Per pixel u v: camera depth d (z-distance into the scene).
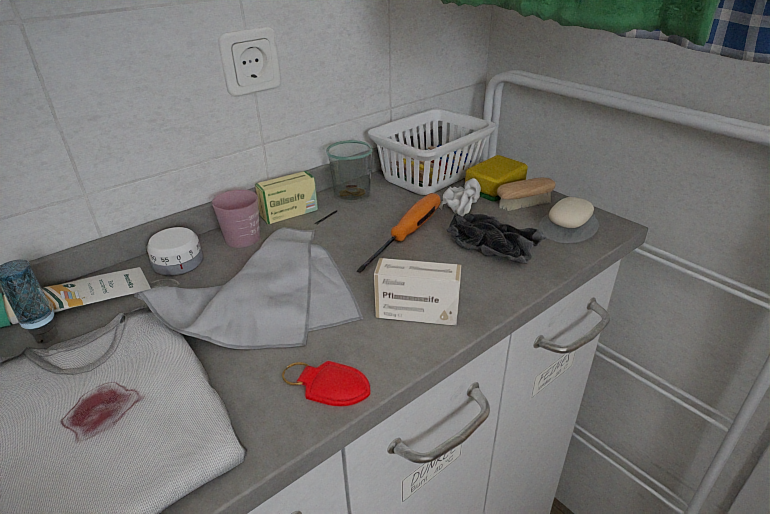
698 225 0.823
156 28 0.626
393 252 0.713
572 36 0.869
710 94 0.742
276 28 0.720
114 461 0.428
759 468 0.881
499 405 0.736
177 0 0.627
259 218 0.801
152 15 0.617
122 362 0.524
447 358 0.543
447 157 0.900
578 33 0.859
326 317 0.599
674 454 1.022
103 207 0.674
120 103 0.635
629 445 1.104
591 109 0.890
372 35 0.825
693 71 0.748
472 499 0.818
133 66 0.627
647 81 0.802
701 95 0.751
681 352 0.928
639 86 0.814
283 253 0.689
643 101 0.771
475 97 1.041
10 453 0.428
